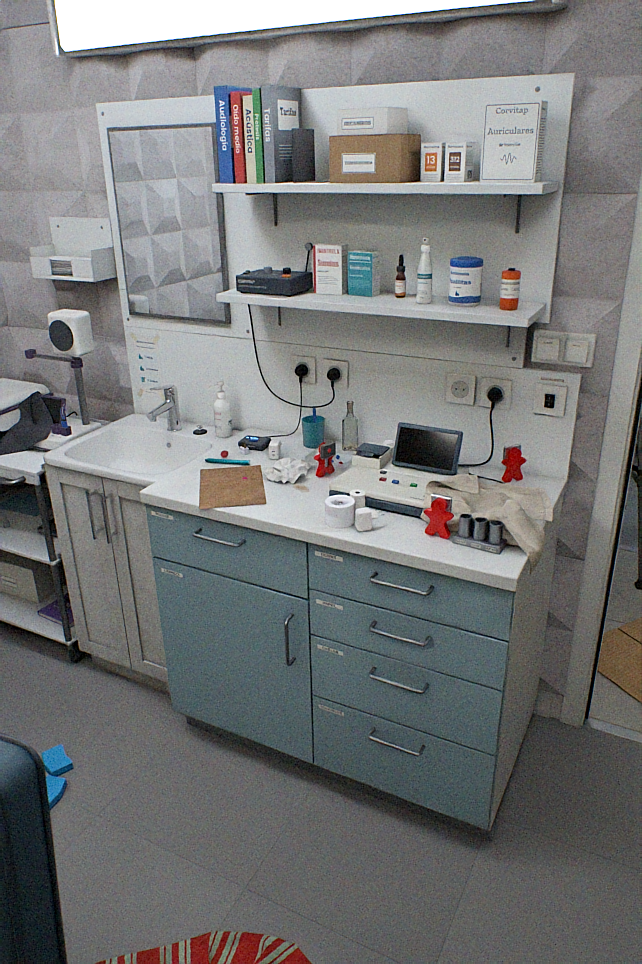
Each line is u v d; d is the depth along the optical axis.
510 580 1.553
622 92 1.638
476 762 1.802
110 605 2.427
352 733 1.967
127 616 2.406
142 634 2.418
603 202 1.745
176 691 2.261
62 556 2.449
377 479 1.908
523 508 1.829
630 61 1.611
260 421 2.413
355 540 1.710
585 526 2.075
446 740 1.823
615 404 1.920
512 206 1.802
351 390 2.209
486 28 1.698
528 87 1.688
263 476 2.059
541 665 2.282
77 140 2.396
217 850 1.961
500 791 1.940
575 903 1.799
